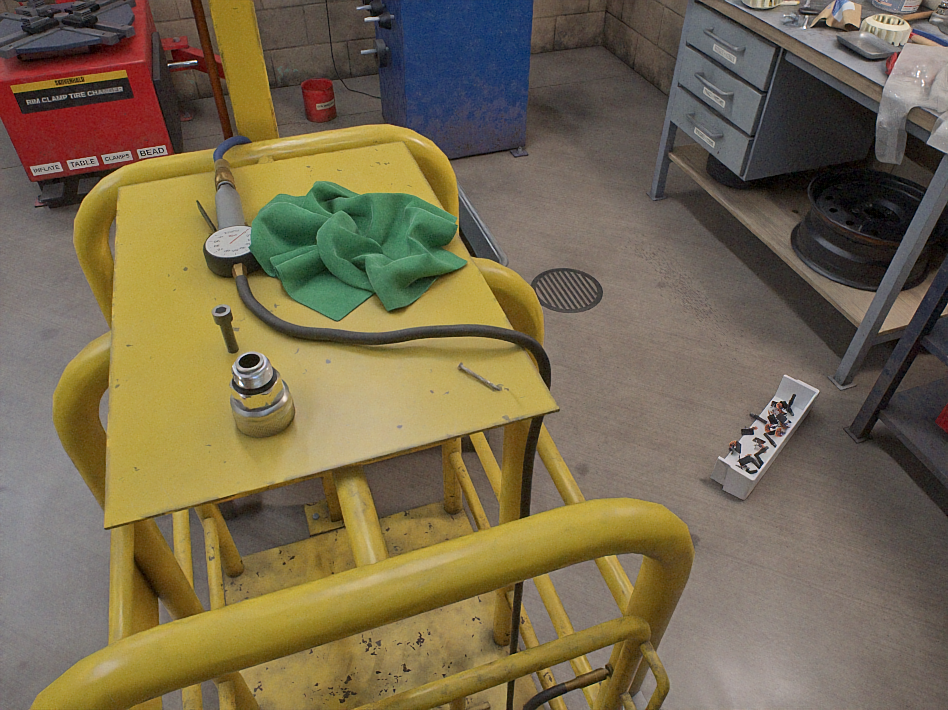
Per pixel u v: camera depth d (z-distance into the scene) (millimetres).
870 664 1553
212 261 783
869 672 1540
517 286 868
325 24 3645
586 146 3305
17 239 2751
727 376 2209
